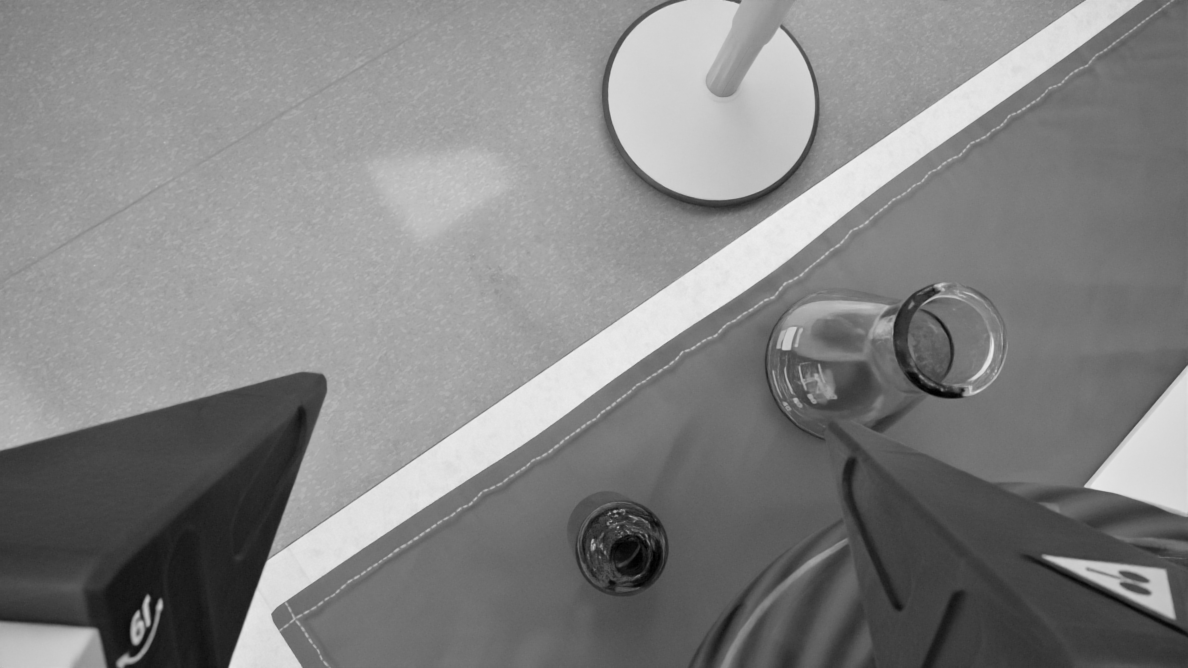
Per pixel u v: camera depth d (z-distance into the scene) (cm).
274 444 9.9
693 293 35.6
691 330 35.3
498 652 33.0
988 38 138.1
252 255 122.9
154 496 7.5
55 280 120.0
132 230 121.8
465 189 127.0
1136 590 7.6
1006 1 139.2
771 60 128.2
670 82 124.8
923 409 35.8
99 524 6.9
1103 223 37.6
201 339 120.8
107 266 120.8
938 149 37.4
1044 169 37.7
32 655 6.0
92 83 123.8
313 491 119.7
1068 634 6.8
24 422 117.3
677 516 34.3
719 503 34.5
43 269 120.0
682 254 128.9
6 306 118.9
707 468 34.7
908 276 36.5
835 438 12.0
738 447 34.9
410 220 125.7
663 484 34.4
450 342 124.0
